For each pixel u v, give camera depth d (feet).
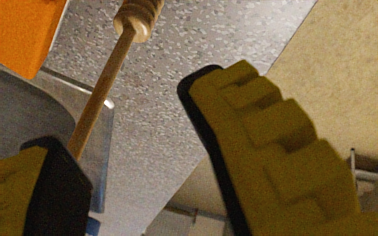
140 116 0.929
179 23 0.659
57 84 0.881
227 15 0.627
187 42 0.691
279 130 0.198
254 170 0.177
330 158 0.165
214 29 0.655
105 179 1.390
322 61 5.075
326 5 4.390
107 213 1.953
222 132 0.219
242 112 0.229
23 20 0.547
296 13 0.599
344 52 4.887
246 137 0.204
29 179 0.222
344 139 6.481
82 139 0.405
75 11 0.688
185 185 9.535
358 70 5.095
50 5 0.514
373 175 6.504
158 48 0.718
